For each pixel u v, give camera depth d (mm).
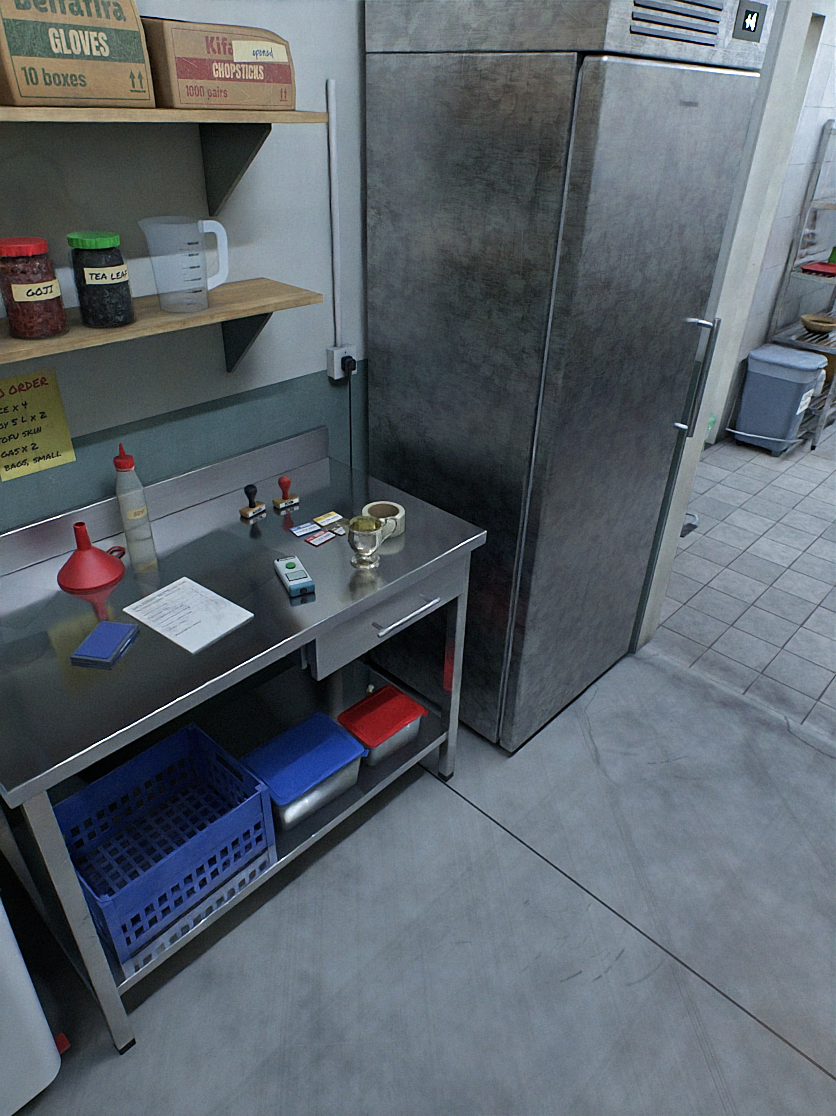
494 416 1783
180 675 1282
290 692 2204
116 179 1407
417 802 2121
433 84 1559
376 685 2242
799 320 4670
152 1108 1465
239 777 1925
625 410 1895
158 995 1648
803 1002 1681
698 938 1802
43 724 1174
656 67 1419
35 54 1043
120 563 1550
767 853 2014
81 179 1363
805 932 1824
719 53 1571
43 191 1326
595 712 2458
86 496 1613
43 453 1507
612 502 2059
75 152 1339
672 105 1510
